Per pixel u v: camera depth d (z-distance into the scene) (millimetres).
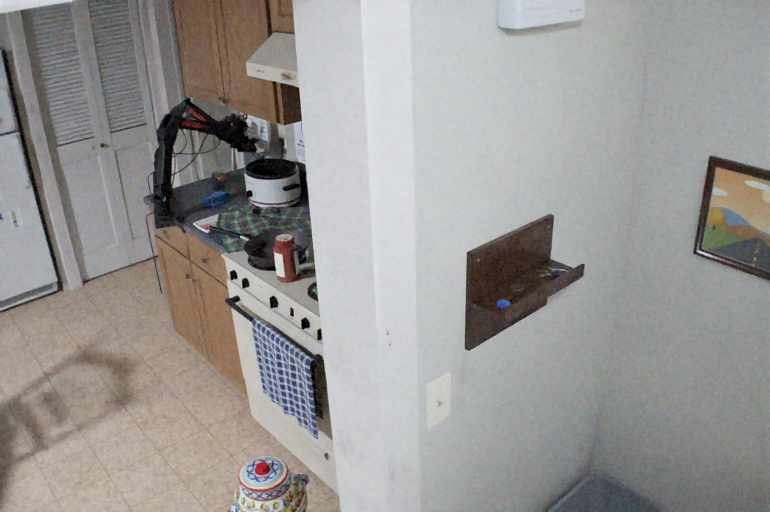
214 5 2751
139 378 3417
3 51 3648
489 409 1474
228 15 2689
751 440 1549
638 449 1851
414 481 1331
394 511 1332
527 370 1533
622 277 1715
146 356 3602
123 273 4532
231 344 3022
